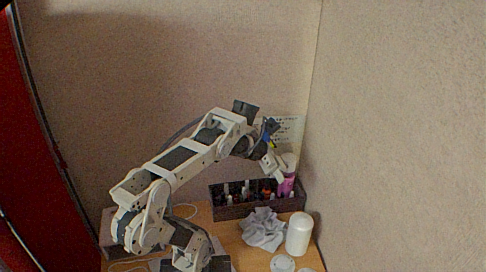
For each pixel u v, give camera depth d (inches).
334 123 29.16
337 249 34.96
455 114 13.57
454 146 14.52
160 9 21.23
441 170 16.24
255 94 32.15
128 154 34.93
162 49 25.09
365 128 23.81
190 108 31.97
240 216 41.46
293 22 25.01
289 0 22.71
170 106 31.11
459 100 12.84
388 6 14.90
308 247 39.85
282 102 33.67
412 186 19.62
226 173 41.36
